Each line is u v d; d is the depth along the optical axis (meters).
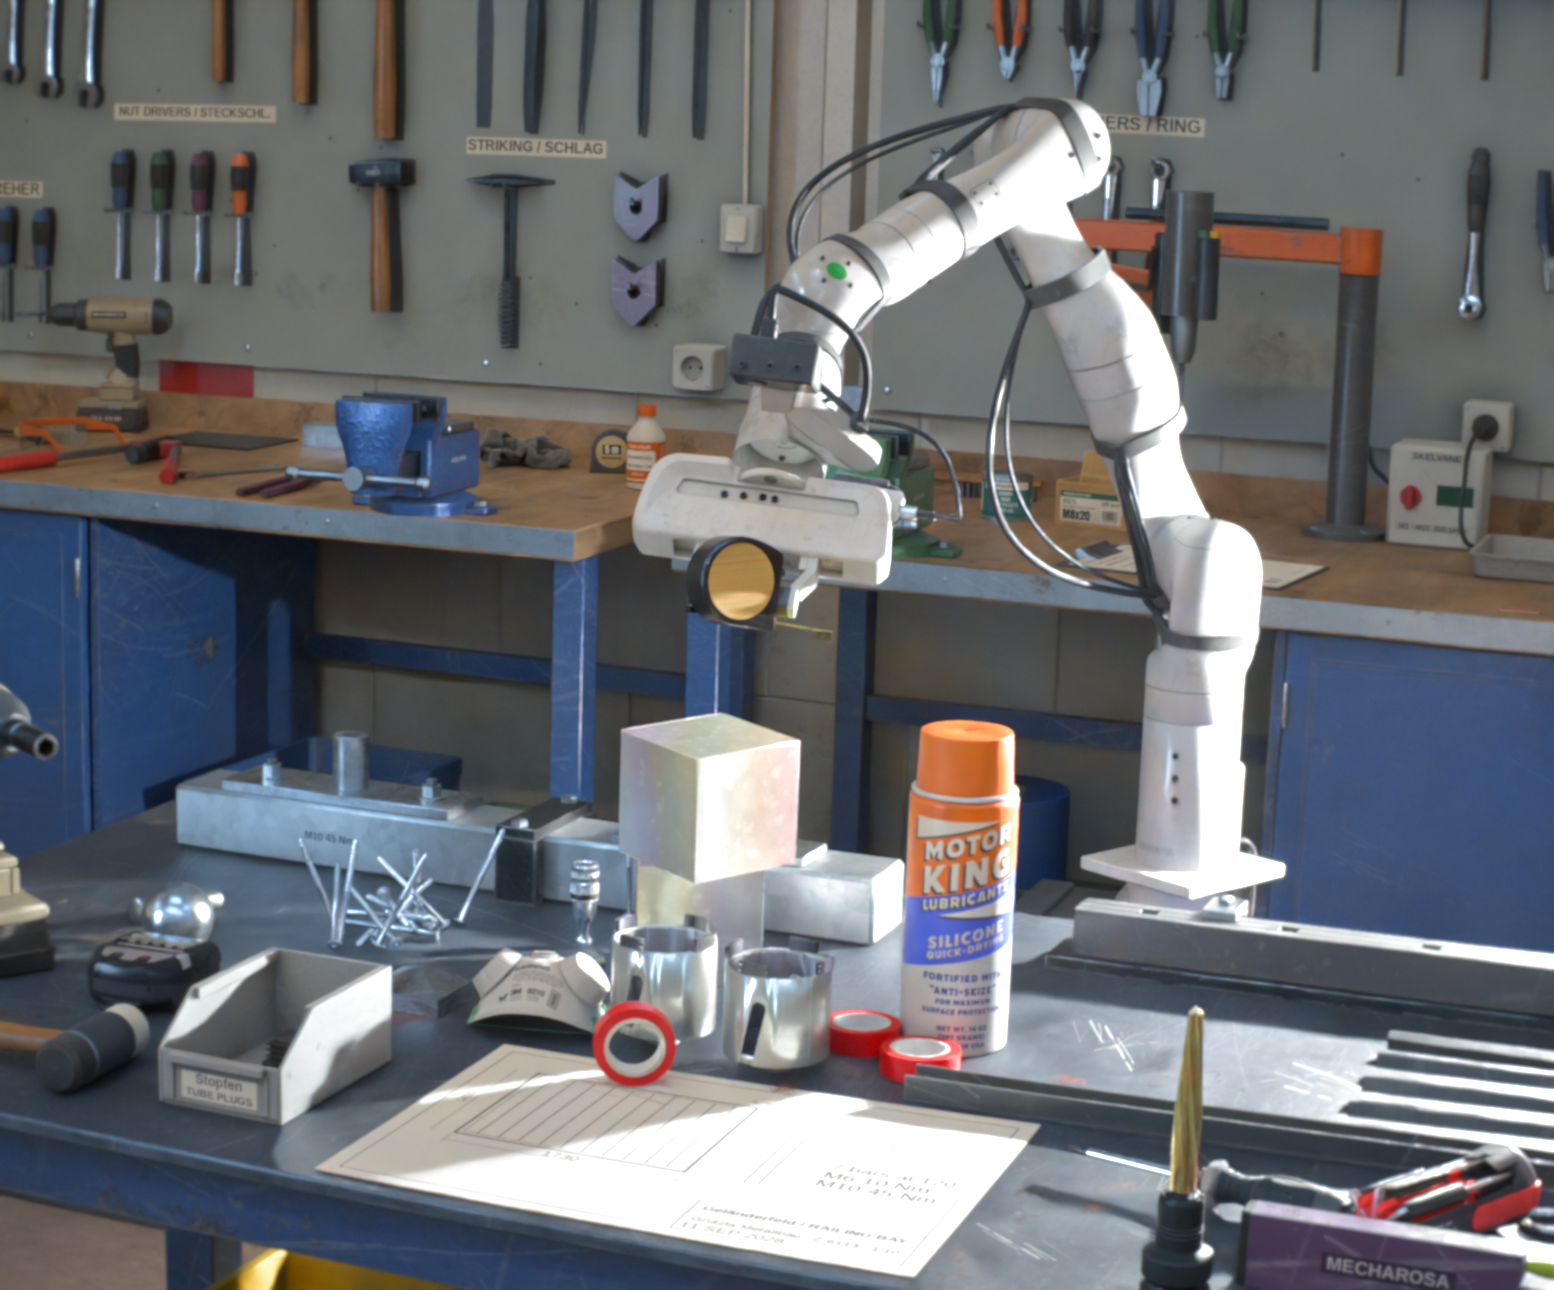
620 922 2.212
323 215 5.013
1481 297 4.322
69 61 5.155
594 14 4.771
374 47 4.882
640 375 4.843
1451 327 4.346
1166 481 2.702
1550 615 3.674
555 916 2.541
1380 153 4.343
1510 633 3.643
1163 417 2.642
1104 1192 1.928
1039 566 2.619
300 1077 2.014
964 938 2.179
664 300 4.806
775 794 2.321
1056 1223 1.872
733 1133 2.018
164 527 4.628
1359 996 2.340
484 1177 1.916
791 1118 2.053
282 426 5.109
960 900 2.174
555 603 4.178
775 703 4.871
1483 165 4.257
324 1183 1.900
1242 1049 2.235
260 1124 1.998
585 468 4.775
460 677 5.080
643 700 4.959
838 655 4.713
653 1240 1.823
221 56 5.002
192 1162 1.936
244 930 2.460
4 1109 2.000
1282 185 4.406
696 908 2.335
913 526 3.779
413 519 4.187
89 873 2.616
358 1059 2.092
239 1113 2.009
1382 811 3.772
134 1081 2.072
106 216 5.176
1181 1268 1.726
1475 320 4.331
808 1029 2.122
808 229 4.755
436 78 4.893
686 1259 1.809
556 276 4.870
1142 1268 1.745
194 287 5.131
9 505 4.444
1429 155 4.316
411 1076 2.112
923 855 2.181
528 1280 1.889
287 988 2.162
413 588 5.086
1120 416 2.627
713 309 4.777
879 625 4.782
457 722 5.097
